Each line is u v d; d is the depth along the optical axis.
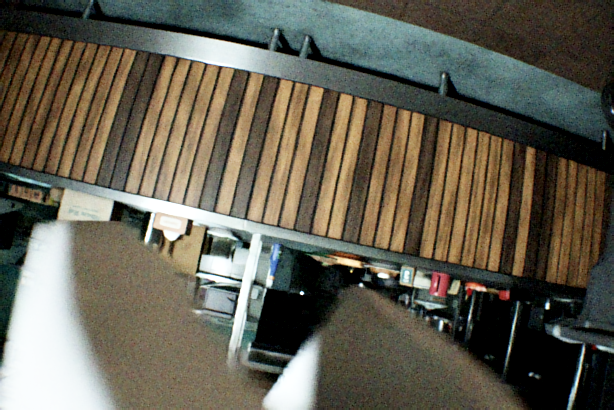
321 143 1.678
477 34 1.506
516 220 1.735
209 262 4.053
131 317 0.054
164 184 1.588
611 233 1.358
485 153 1.757
